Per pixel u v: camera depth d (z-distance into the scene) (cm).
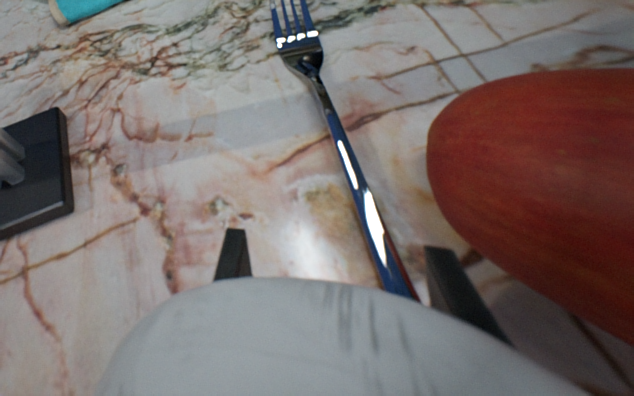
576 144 10.1
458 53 18.8
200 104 21.2
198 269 16.2
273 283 5.9
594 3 18.7
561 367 12.7
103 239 18.1
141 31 26.3
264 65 21.6
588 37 17.8
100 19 28.4
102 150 21.2
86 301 16.7
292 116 19.2
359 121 18.1
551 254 10.4
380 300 5.4
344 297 5.4
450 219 12.4
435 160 12.5
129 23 27.2
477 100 12.2
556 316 13.2
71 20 28.5
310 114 19.0
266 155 18.3
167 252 17.0
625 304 10.1
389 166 16.5
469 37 19.1
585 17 18.4
